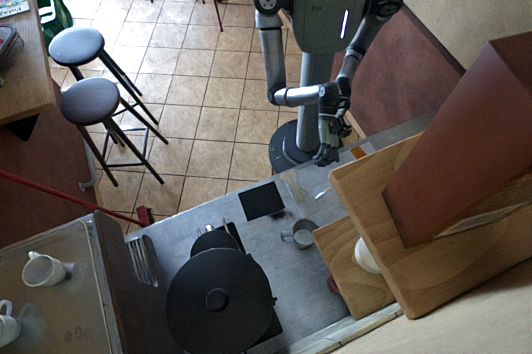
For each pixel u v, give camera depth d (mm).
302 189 1231
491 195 265
